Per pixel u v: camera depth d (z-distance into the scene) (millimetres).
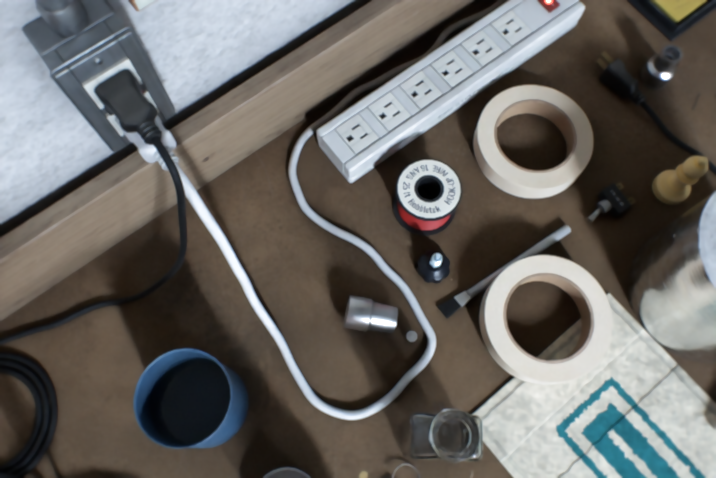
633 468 551
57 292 601
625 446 557
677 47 637
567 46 687
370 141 614
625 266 611
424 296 601
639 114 662
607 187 622
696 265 482
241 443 559
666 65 638
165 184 586
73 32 392
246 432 562
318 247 616
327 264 610
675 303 524
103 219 566
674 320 538
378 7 595
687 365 582
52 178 533
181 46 506
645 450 556
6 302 572
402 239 618
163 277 570
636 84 645
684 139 653
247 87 568
